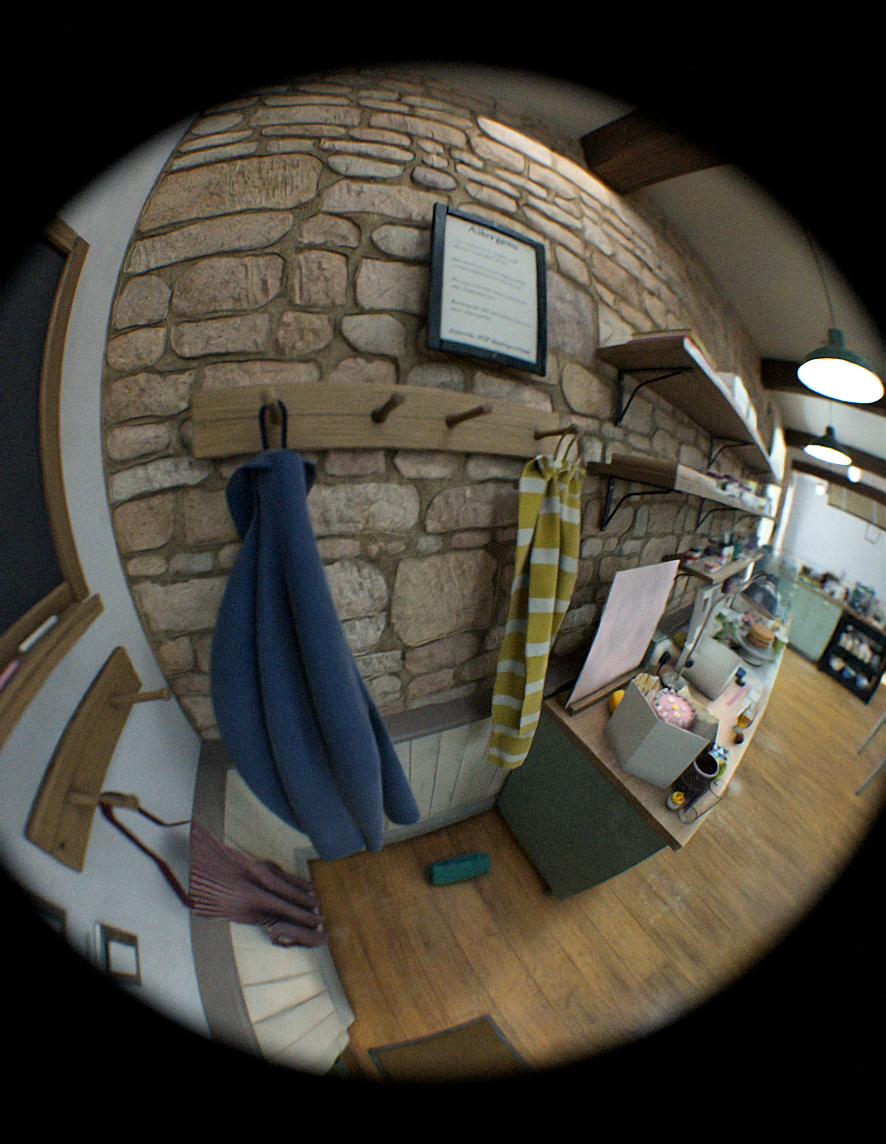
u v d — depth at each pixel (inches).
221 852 12.92
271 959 9.29
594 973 12.50
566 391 22.39
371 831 19.36
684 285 21.26
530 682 24.26
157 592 16.83
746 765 40.89
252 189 6.91
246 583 14.83
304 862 33.36
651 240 16.68
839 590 53.30
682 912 16.60
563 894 25.82
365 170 8.48
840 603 51.87
